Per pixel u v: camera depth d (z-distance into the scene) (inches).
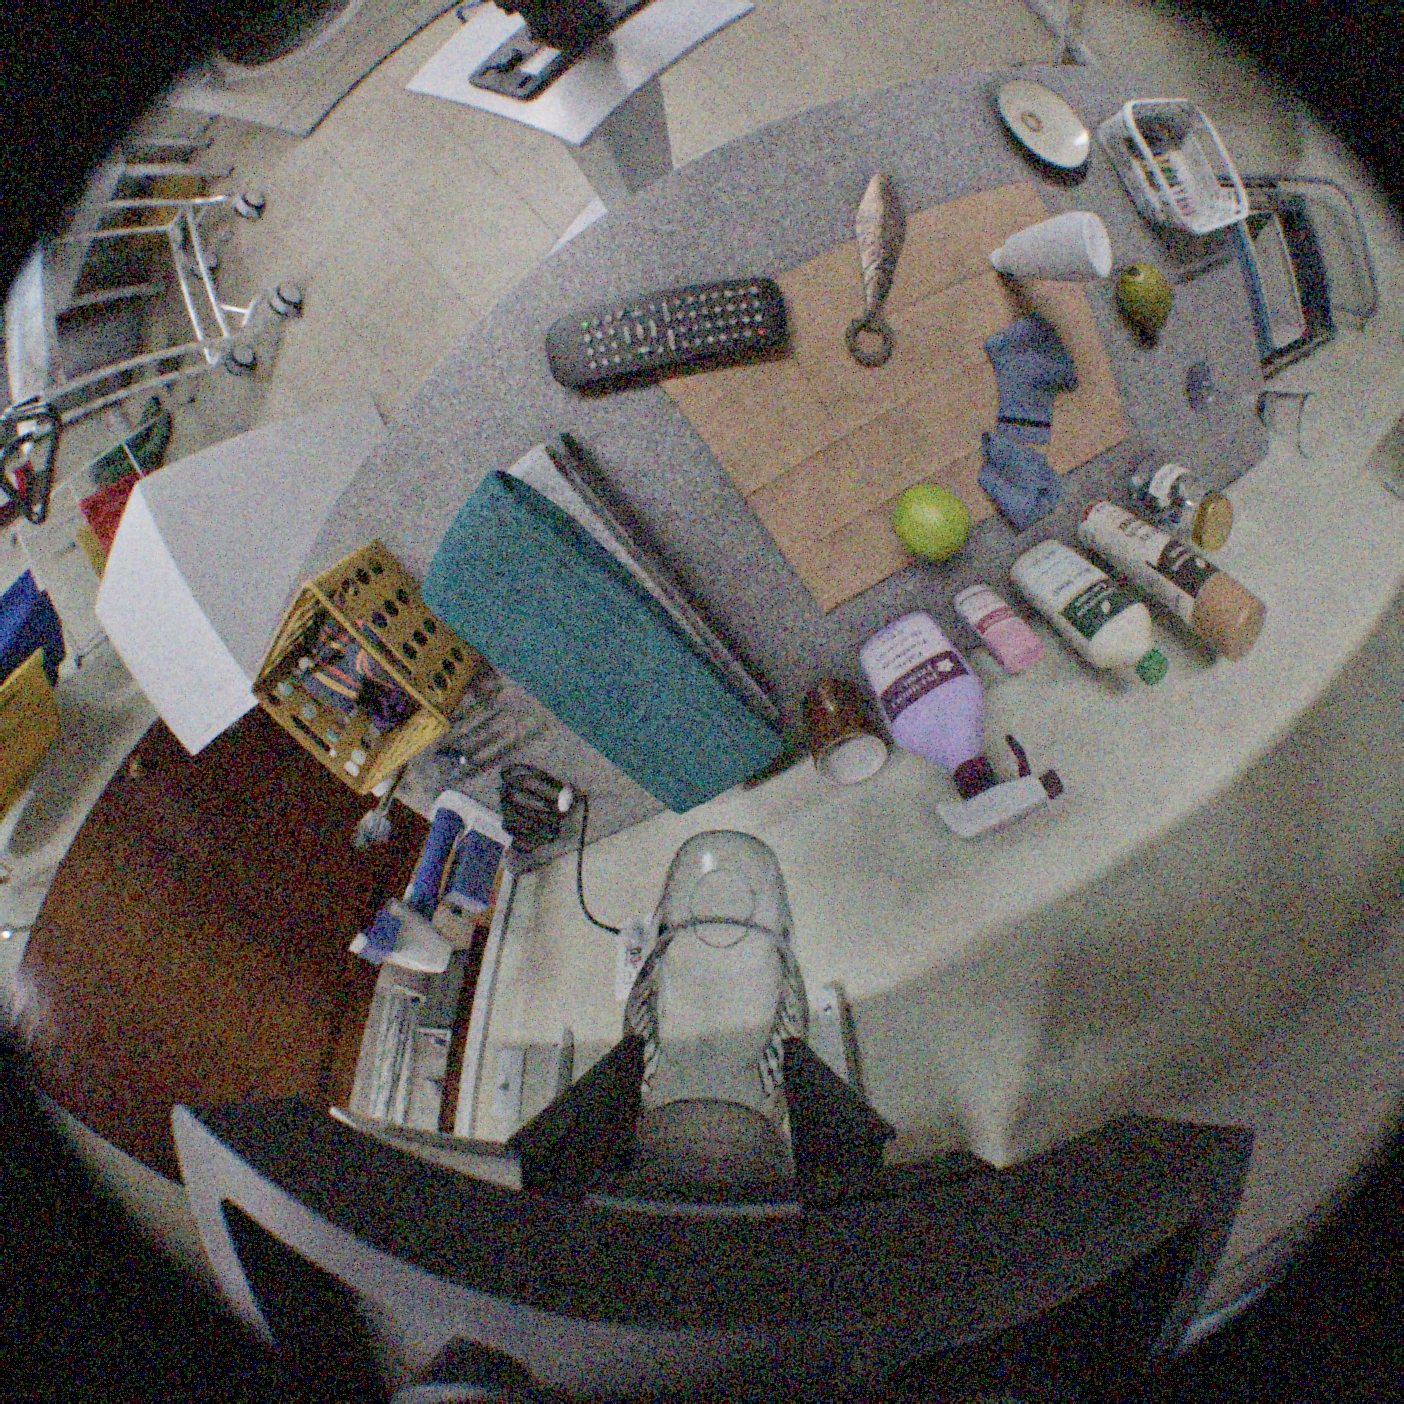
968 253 10.31
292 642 15.47
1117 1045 7.42
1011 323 11.75
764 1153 2.58
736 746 16.57
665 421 14.24
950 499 14.07
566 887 27.23
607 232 10.09
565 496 12.22
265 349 29.84
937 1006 11.90
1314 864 5.62
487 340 11.80
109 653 23.61
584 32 4.04
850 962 14.84
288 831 41.04
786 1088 3.37
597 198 28.95
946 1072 10.08
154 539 14.17
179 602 17.27
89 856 12.79
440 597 12.26
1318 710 7.61
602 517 14.02
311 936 36.78
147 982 13.45
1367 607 6.47
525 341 12.05
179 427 30.41
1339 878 4.56
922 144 7.84
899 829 17.59
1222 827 9.03
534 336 11.99
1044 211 8.65
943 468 15.29
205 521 18.25
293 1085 22.37
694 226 10.21
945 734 14.46
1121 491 15.61
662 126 12.26
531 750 22.88
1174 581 11.56
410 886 20.15
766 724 16.61
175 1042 12.53
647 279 11.25
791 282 11.39
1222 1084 3.54
